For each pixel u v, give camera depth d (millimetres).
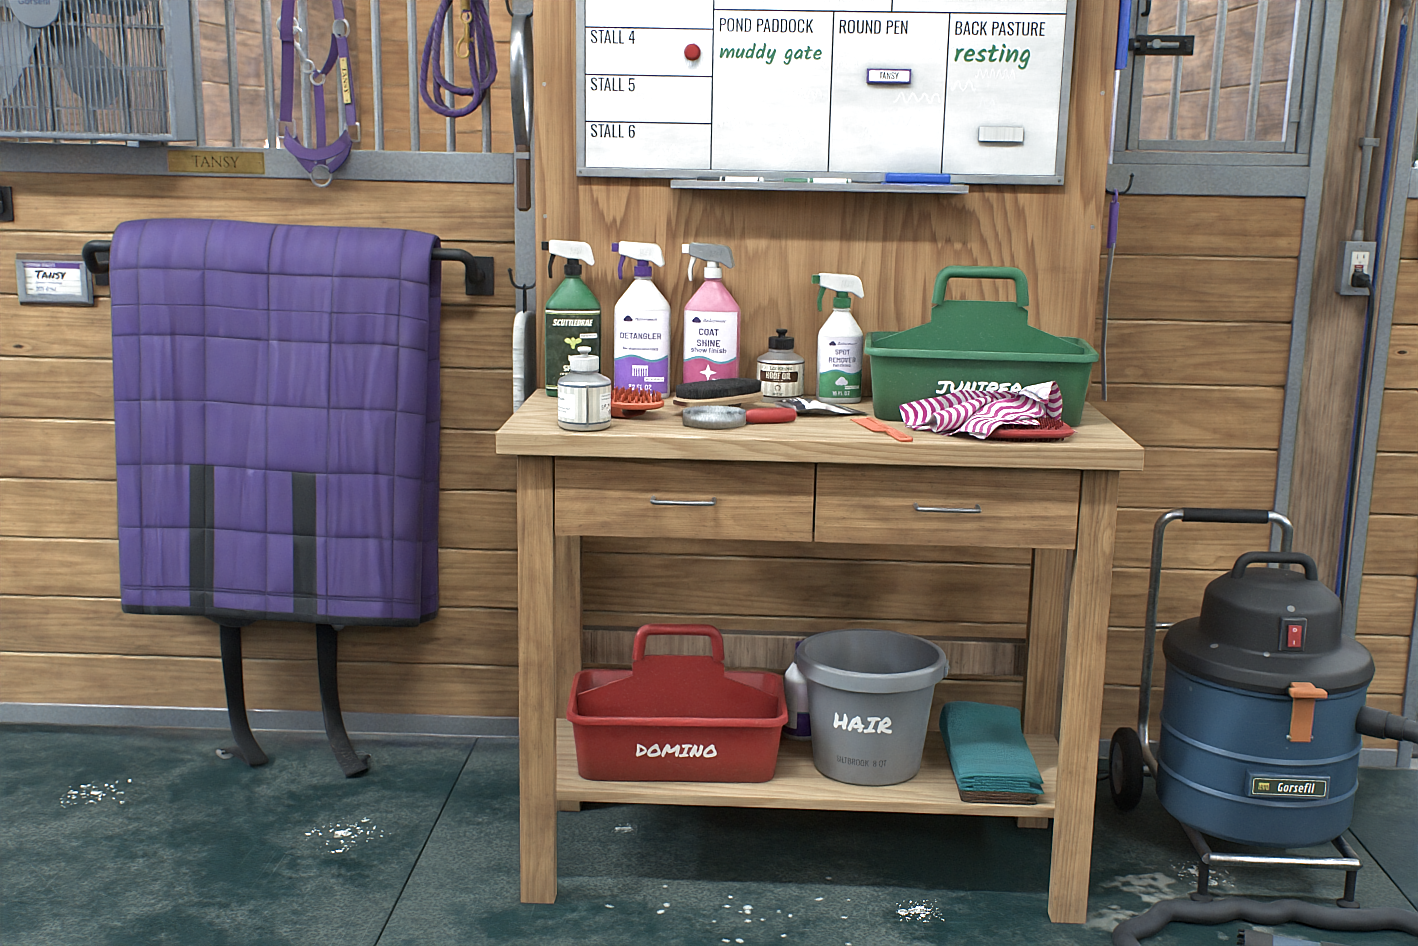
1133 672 3415
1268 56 3537
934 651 2846
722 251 2819
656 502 2539
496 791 3211
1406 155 3142
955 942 2642
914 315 2908
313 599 3129
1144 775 3346
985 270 2713
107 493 3348
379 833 3010
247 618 3156
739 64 2809
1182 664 2820
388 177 3168
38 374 3296
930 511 2524
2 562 3391
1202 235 3200
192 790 3193
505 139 6836
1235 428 3286
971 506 2557
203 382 3082
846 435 2560
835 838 3023
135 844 2951
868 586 3395
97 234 3229
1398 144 3139
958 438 2551
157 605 3156
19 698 3460
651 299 2834
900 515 2565
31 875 2825
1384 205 3139
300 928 2650
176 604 3154
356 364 3059
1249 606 2769
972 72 2795
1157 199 3188
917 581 3388
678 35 2802
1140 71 3139
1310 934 2698
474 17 3049
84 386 3298
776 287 2907
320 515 3093
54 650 3433
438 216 3187
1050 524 2558
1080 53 2792
